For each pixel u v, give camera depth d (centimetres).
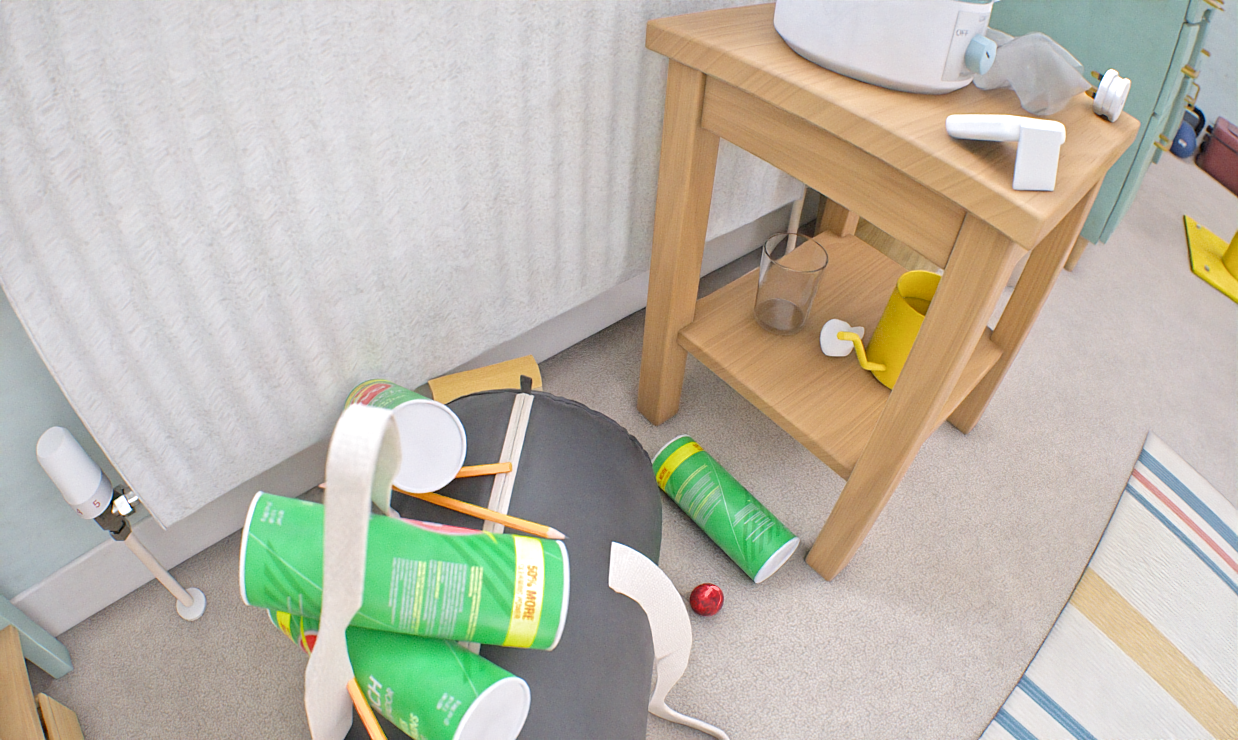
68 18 25.2
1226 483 81.1
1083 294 113.9
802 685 63.4
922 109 43.4
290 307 50.4
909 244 46.0
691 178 60.9
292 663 61.3
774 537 68.5
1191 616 64.7
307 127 42.9
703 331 75.7
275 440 57.0
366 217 51.3
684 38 50.3
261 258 46.3
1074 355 100.9
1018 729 57.6
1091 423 89.9
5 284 30.8
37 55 25.2
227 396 51.1
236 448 54.0
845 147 46.4
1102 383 96.4
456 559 34.7
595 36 55.0
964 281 42.8
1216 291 122.6
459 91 49.9
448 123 50.5
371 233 52.6
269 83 38.2
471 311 65.1
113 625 60.0
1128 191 98.8
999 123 34.7
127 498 50.2
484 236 60.9
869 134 41.9
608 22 54.1
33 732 38.2
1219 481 81.5
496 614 34.5
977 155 39.0
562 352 95.0
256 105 39.1
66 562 55.0
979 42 41.4
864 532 65.3
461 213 57.1
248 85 37.7
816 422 67.3
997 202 36.5
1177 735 53.1
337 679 33.2
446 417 47.0
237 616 64.0
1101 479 82.3
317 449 74.0
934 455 85.0
